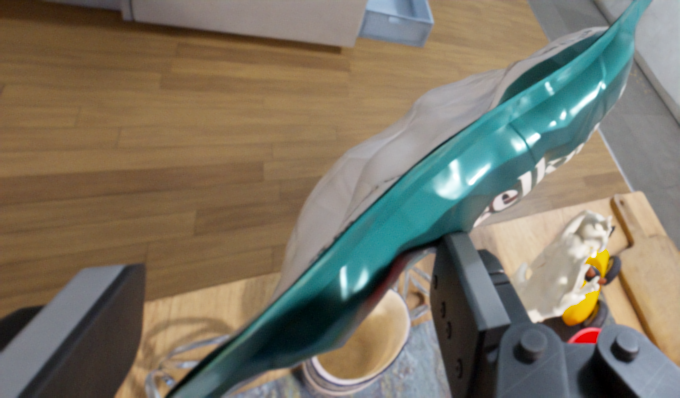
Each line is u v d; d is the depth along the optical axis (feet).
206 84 3.882
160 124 3.432
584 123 0.386
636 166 7.454
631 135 8.135
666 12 10.175
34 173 2.792
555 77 0.321
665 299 2.272
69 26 3.527
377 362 1.184
